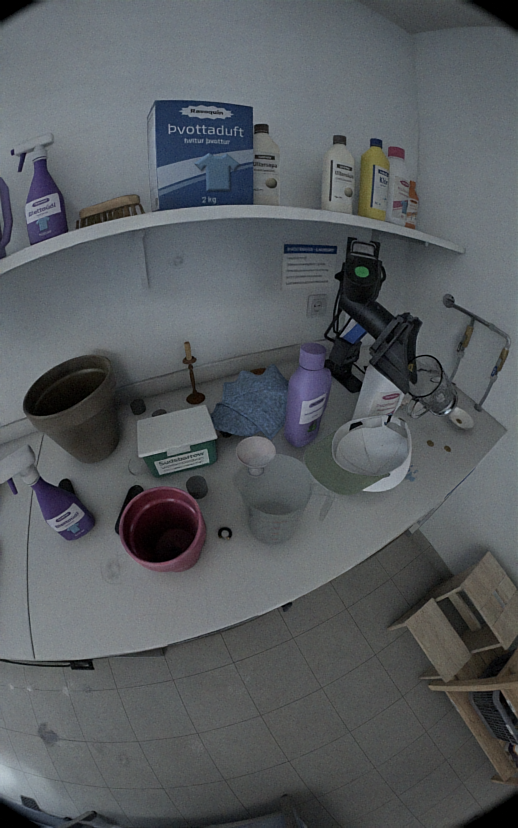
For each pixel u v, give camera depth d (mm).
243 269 707
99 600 363
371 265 363
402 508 514
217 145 342
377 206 516
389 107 426
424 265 834
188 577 420
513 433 657
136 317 666
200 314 744
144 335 709
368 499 539
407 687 643
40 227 322
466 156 418
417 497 530
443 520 1048
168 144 305
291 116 429
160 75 250
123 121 316
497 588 591
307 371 532
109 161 376
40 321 538
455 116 331
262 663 845
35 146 209
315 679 767
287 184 578
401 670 724
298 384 547
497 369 642
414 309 967
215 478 592
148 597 383
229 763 426
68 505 407
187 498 420
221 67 274
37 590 345
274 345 923
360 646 867
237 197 435
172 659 838
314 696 700
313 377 534
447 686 501
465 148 398
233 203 441
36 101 158
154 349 749
